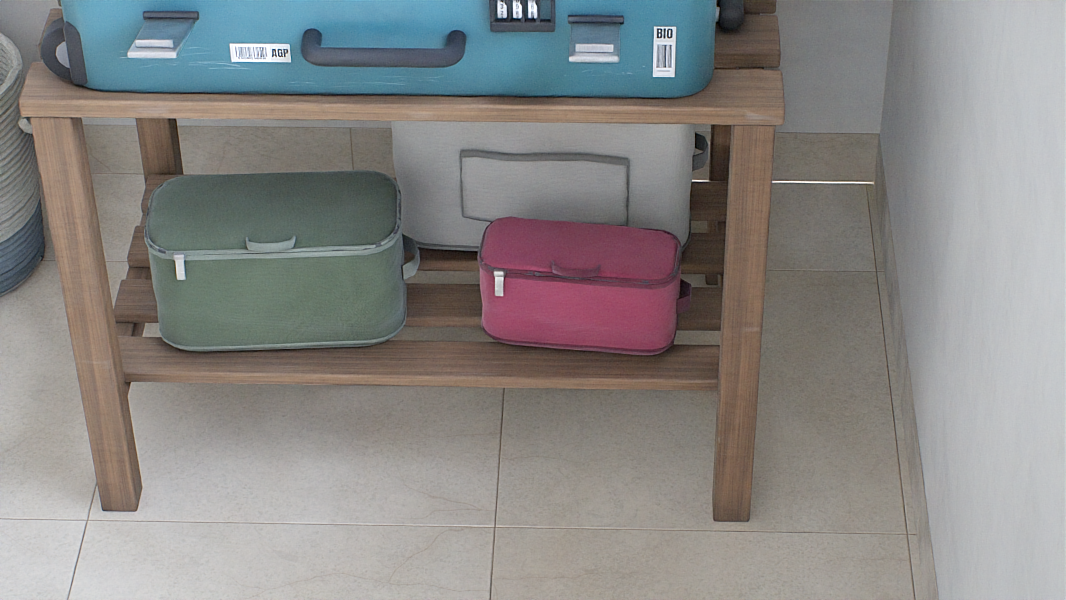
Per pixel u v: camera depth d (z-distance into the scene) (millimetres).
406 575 2271
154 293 2363
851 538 2301
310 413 2446
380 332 2281
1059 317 1585
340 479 2372
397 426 2429
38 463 2394
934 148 2222
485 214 2355
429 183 2341
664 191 2324
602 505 2339
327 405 2455
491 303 2258
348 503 2346
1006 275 1803
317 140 2719
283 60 1994
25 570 2282
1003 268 1817
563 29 1965
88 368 2217
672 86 1998
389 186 2277
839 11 2585
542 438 2413
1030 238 1700
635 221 2350
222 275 2224
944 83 2160
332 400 2461
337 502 2347
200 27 1976
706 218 2459
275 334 2272
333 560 2287
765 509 2333
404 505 2343
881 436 2410
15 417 2446
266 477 2375
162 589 2261
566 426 2427
